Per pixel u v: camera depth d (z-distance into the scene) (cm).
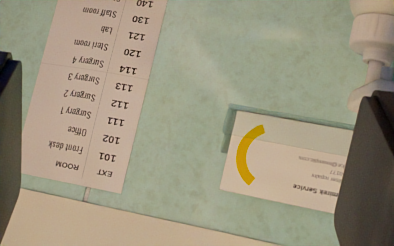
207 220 49.8
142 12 54.2
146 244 50.2
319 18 51.1
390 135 12.5
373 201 12.7
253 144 49.7
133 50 53.7
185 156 51.2
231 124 51.5
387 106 13.3
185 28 53.3
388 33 41.8
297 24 51.4
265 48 51.5
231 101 51.3
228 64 51.9
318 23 51.0
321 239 47.7
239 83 51.4
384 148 12.4
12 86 13.1
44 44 55.8
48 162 53.4
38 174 53.4
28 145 54.1
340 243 14.6
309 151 48.7
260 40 51.8
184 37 53.2
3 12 57.3
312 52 50.7
